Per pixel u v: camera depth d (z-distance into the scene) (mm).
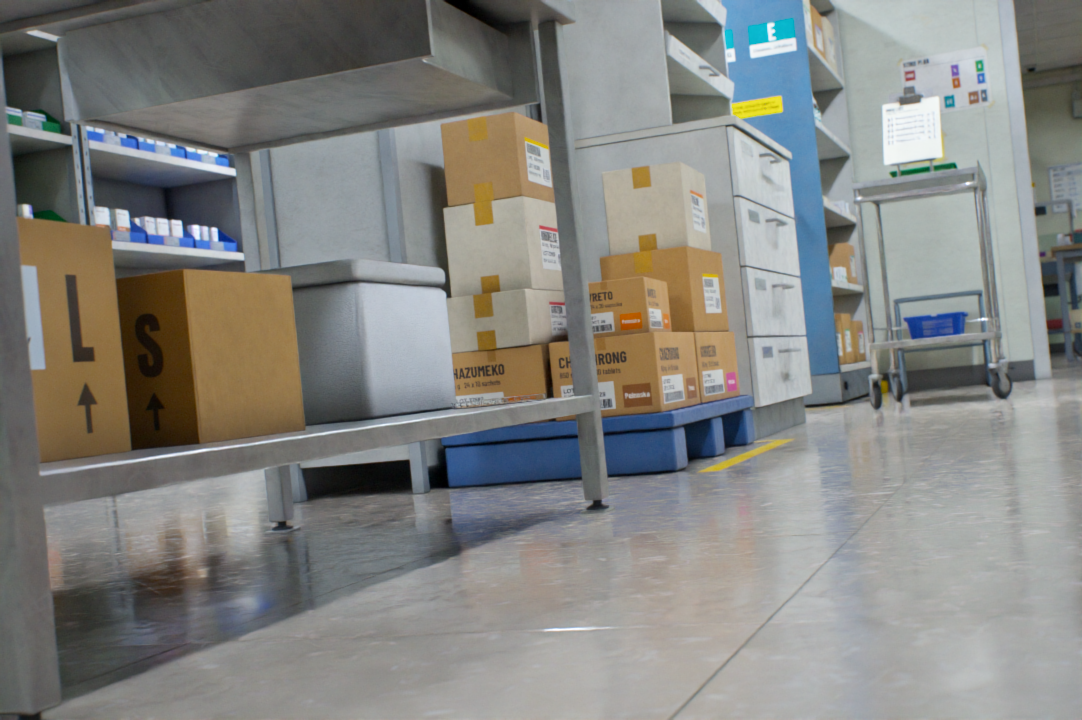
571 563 1793
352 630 1441
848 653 1100
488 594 1597
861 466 2841
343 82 2172
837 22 7272
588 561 1796
